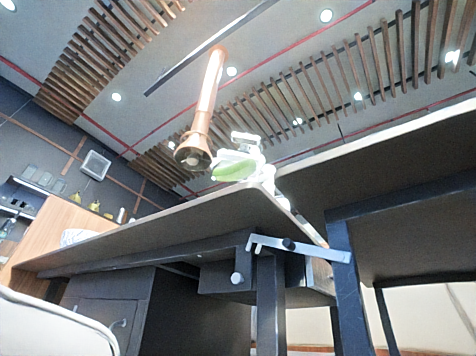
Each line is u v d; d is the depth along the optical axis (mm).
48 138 2668
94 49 2080
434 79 2197
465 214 325
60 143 2783
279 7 1788
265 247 397
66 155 2813
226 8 1816
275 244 334
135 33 2003
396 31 1828
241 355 776
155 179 3978
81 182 2897
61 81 2361
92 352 191
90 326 207
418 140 206
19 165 2332
